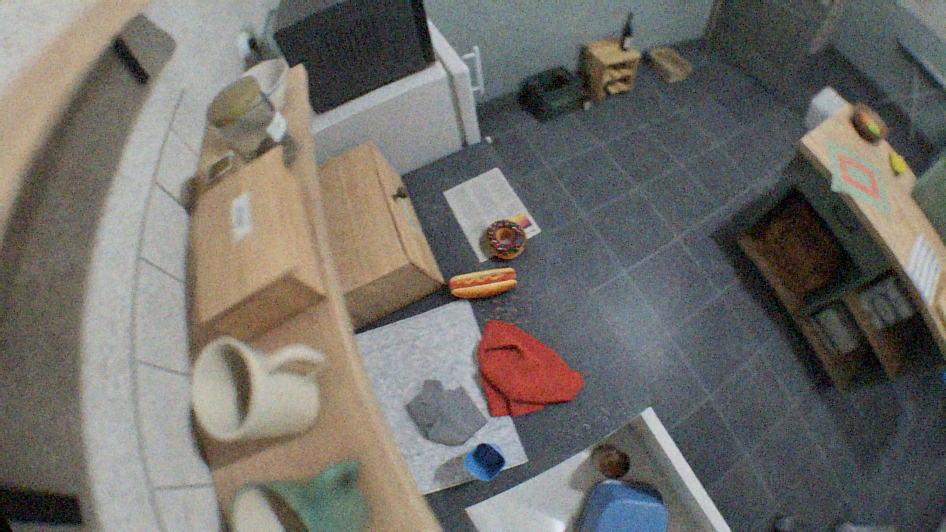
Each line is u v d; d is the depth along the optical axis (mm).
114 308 177
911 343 947
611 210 1948
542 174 2085
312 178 398
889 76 2545
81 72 56
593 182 2051
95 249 170
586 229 1887
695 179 2063
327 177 718
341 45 637
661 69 2567
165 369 217
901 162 987
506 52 2032
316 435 237
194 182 397
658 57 2672
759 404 1340
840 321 1254
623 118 2342
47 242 104
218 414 176
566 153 2171
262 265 247
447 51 868
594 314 745
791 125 2378
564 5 1928
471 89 886
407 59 760
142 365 184
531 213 883
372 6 606
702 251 1802
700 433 1302
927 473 821
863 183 974
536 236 849
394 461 234
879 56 2562
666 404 1392
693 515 599
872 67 2726
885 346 973
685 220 1908
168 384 209
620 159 2144
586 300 763
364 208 672
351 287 583
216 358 194
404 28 690
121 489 86
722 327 1571
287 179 339
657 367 1489
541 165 2121
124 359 166
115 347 160
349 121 753
